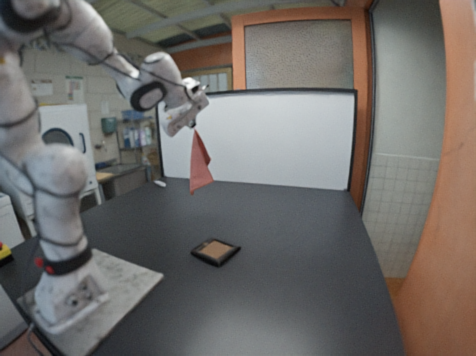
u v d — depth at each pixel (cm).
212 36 279.5
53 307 34.0
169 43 290.7
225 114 134.5
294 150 127.1
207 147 146.1
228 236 79.1
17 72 24.1
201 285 54.5
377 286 48.5
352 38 102.5
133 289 49.8
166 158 160.6
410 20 87.6
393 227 132.2
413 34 90.4
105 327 37.4
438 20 79.4
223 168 146.9
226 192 126.1
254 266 61.9
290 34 115.1
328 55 111.8
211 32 268.2
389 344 31.8
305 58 117.3
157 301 48.3
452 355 23.4
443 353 26.4
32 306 37.9
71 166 32.8
